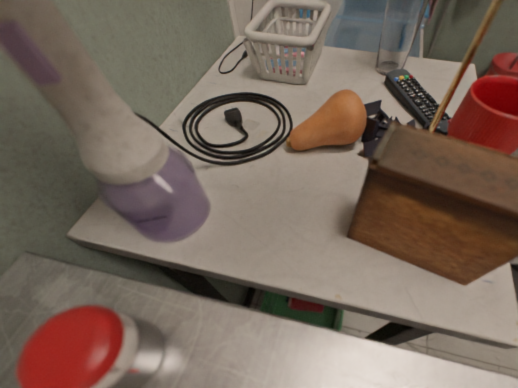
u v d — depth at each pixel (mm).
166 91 368
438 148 181
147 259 272
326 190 306
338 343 198
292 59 385
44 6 126
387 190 190
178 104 398
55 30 132
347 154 338
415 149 181
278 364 191
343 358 193
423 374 188
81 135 171
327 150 342
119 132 178
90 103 158
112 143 179
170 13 345
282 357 193
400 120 377
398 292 241
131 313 209
